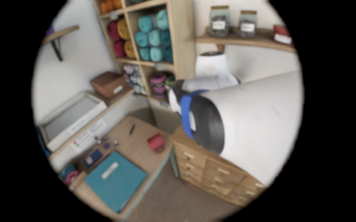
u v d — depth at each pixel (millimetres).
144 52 675
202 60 313
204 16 593
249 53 575
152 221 959
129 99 1129
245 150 83
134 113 1230
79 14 615
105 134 984
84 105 693
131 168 712
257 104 79
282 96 65
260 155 70
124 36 694
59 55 588
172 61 625
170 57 603
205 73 324
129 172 690
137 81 900
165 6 663
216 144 105
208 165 594
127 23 604
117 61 890
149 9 684
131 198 583
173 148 909
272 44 380
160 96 847
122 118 1109
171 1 430
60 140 472
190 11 569
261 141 70
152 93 908
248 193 552
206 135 111
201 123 117
